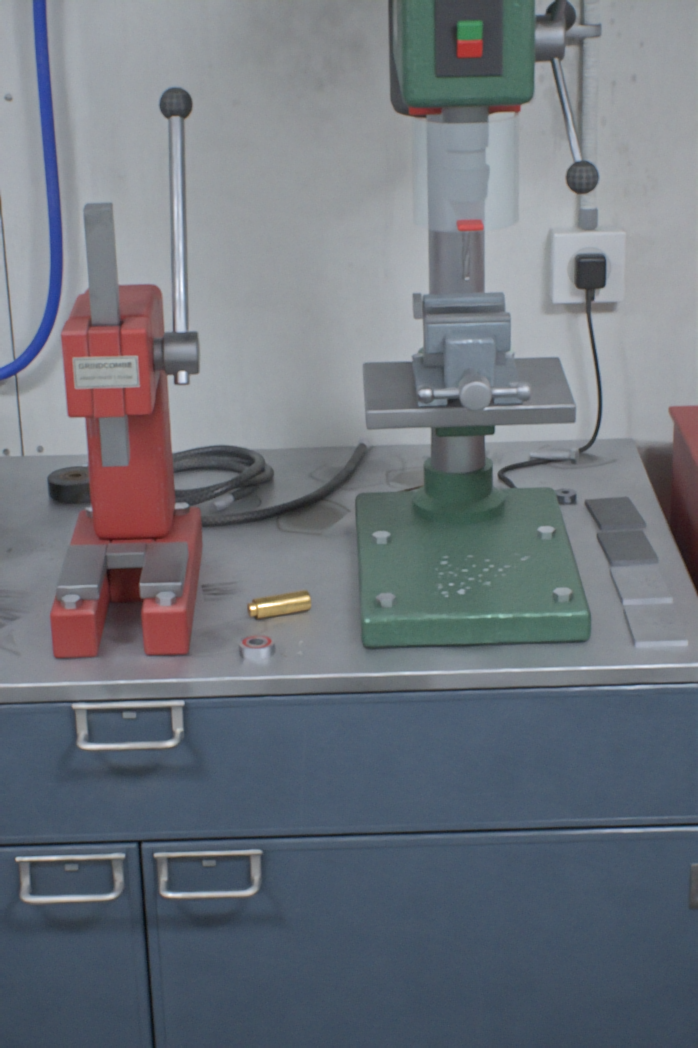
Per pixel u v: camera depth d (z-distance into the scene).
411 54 1.931
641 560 2.254
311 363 2.595
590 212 2.500
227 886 2.113
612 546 2.289
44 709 2.036
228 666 2.049
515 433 2.633
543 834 2.096
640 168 2.511
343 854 2.102
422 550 2.214
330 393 2.610
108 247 1.990
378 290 2.562
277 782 2.070
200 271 2.550
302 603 2.153
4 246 2.540
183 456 2.580
